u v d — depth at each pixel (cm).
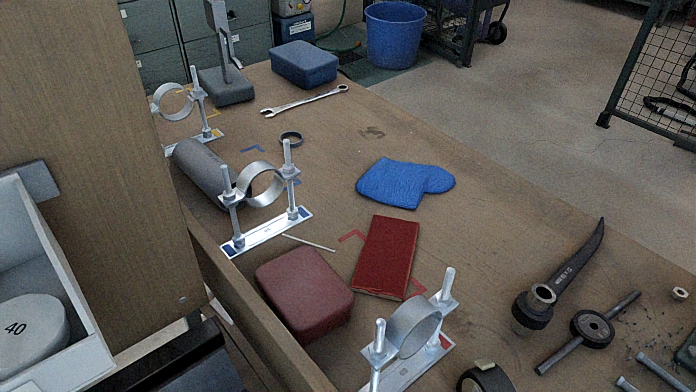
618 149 239.5
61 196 37.7
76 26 32.1
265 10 273.9
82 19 32.2
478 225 72.4
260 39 282.0
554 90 288.7
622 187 215.3
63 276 29.0
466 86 291.0
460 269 65.4
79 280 43.0
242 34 272.4
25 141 33.9
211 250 56.7
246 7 265.1
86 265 42.7
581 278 64.5
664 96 284.9
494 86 291.6
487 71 308.0
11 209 34.6
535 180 218.4
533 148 238.9
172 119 82.4
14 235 35.8
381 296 61.3
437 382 52.5
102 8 32.6
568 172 223.6
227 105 99.6
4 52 30.2
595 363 54.6
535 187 79.9
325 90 105.8
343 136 91.2
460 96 280.8
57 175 36.6
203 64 266.2
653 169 226.6
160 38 242.7
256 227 71.2
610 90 289.9
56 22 31.3
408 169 82.0
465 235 70.6
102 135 37.3
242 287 52.5
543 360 54.8
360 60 318.0
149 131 39.8
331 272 58.3
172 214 46.0
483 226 72.2
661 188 215.2
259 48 284.8
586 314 58.3
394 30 287.5
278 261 59.6
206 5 90.0
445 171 81.7
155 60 247.0
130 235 44.1
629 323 59.0
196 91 82.7
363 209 74.8
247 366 52.6
